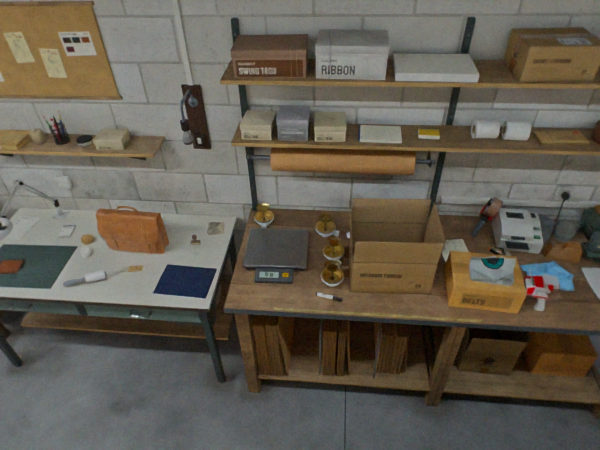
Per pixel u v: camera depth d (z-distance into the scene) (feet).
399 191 8.594
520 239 7.788
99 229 8.303
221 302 10.191
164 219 9.405
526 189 8.278
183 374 9.513
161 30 7.045
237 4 6.678
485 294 6.795
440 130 7.350
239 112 7.839
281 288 7.499
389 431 8.460
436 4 6.410
